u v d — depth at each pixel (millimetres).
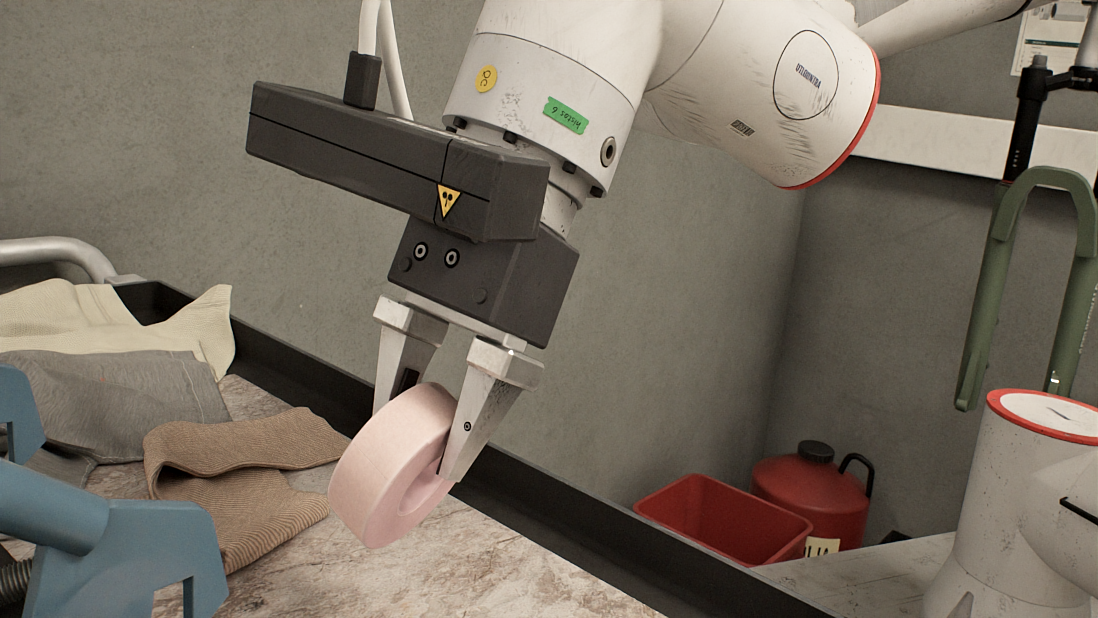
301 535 495
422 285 374
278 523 475
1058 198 1851
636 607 466
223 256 1006
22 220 836
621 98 371
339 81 1074
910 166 2033
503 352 359
